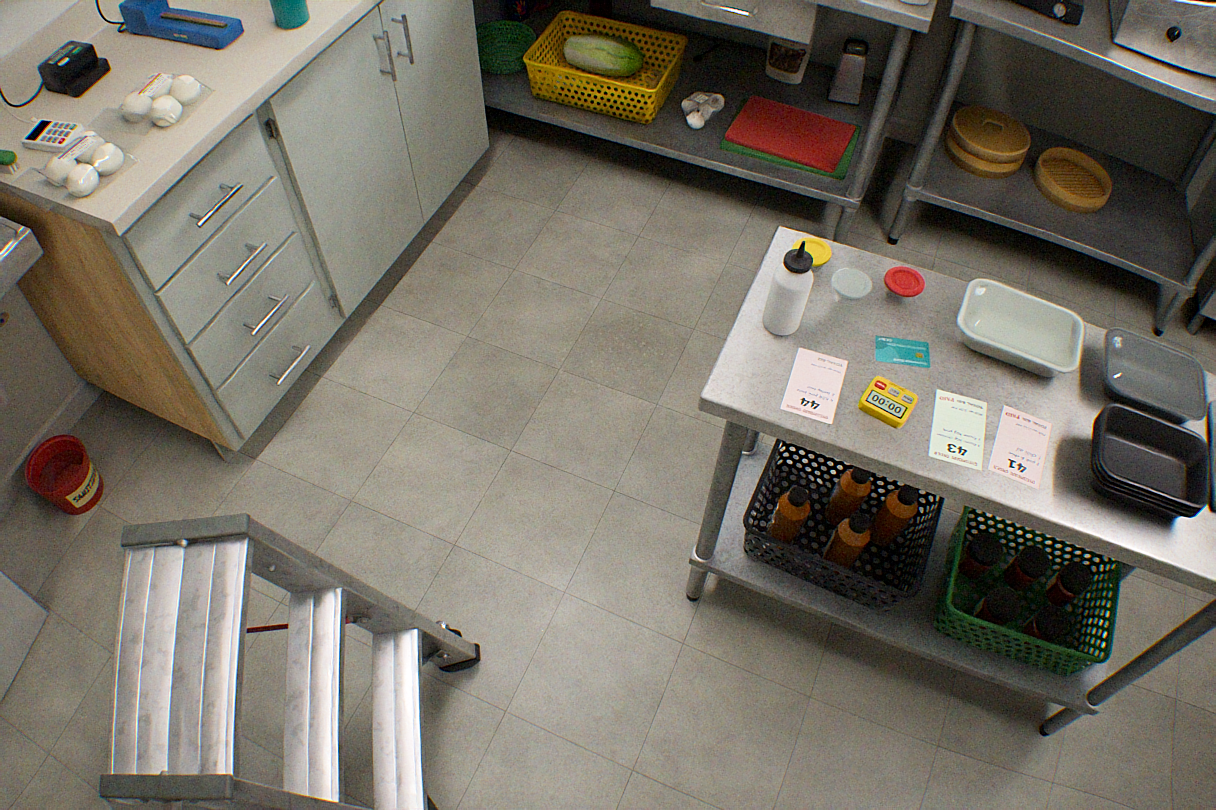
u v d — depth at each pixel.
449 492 2.152
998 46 2.595
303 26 1.812
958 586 1.741
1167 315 2.397
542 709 1.829
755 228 2.741
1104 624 1.677
